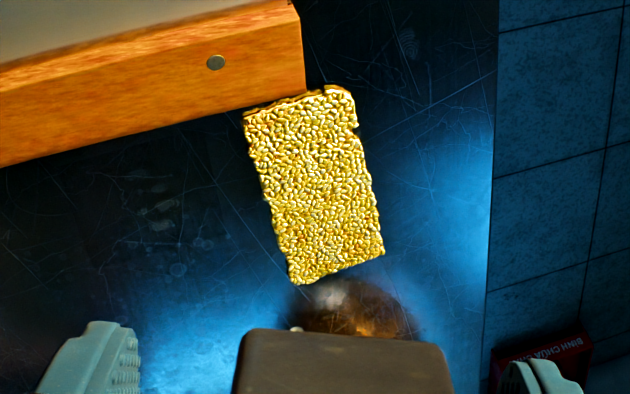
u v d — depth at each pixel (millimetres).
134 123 327
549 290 1889
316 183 389
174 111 328
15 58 306
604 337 2079
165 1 310
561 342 1961
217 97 329
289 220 399
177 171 367
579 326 1995
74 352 191
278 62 327
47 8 298
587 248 1833
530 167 1629
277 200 390
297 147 374
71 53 312
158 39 315
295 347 139
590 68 1512
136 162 359
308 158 379
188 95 325
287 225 401
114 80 313
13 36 301
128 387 211
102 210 369
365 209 407
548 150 1613
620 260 1895
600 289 1944
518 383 205
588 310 1983
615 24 1462
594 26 1453
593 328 2038
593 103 1568
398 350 142
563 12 1417
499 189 1643
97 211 369
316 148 377
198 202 381
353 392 127
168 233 388
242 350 138
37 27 301
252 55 322
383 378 132
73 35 308
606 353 2130
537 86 1506
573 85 1527
